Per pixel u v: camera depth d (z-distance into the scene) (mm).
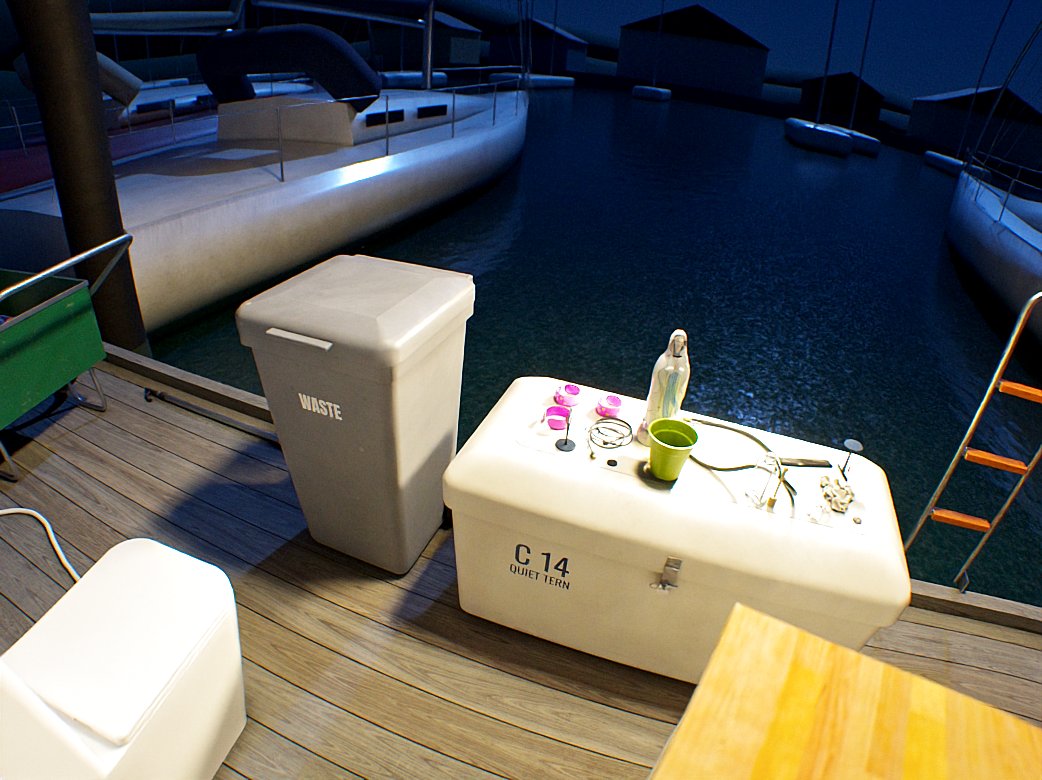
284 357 1359
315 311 1304
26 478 1894
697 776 432
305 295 1370
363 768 1204
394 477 1467
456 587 1731
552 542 1320
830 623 1148
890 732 451
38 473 1930
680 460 1228
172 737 920
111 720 789
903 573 1075
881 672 515
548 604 1454
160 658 918
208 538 1792
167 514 1858
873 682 505
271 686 1366
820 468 1339
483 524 1374
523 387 1596
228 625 1081
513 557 1400
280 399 1456
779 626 579
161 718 874
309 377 1363
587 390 1599
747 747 454
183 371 2561
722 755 449
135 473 2018
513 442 1364
